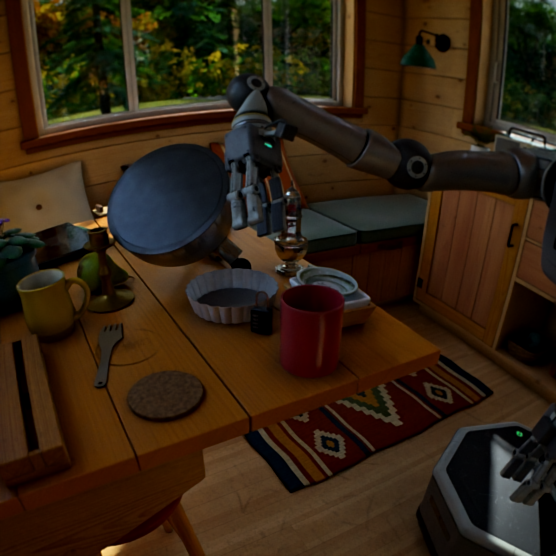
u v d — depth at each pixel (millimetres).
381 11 1845
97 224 1190
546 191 723
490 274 1741
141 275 884
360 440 1576
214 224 703
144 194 737
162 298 801
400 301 2367
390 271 2129
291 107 653
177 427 544
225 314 704
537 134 1427
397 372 638
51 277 703
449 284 1977
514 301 1713
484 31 1573
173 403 568
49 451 471
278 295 796
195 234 699
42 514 534
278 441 1588
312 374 605
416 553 1227
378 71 2073
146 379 607
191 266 907
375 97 2171
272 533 1308
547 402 1704
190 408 560
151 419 552
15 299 775
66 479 485
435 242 1963
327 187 2405
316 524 1325
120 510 591
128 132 1787
